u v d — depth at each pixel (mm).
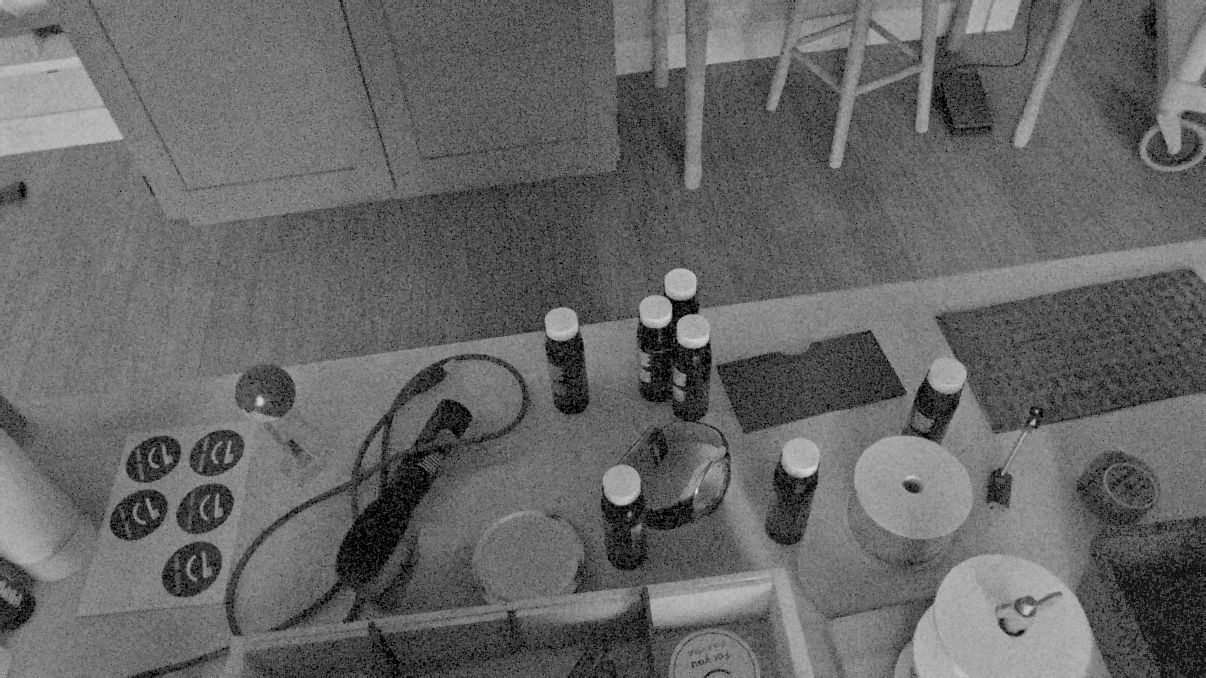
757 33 2101
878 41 2164
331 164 1726
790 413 614
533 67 1628
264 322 1689
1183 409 604
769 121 1999
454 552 563
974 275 690
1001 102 2006
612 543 526
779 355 646
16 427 624
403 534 507
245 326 1685
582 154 1785
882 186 1847
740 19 2080
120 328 1696
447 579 552
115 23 1450
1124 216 1761
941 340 651
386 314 1687
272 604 546
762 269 1715
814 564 547
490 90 1652
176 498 595
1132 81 2036
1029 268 692
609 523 508
